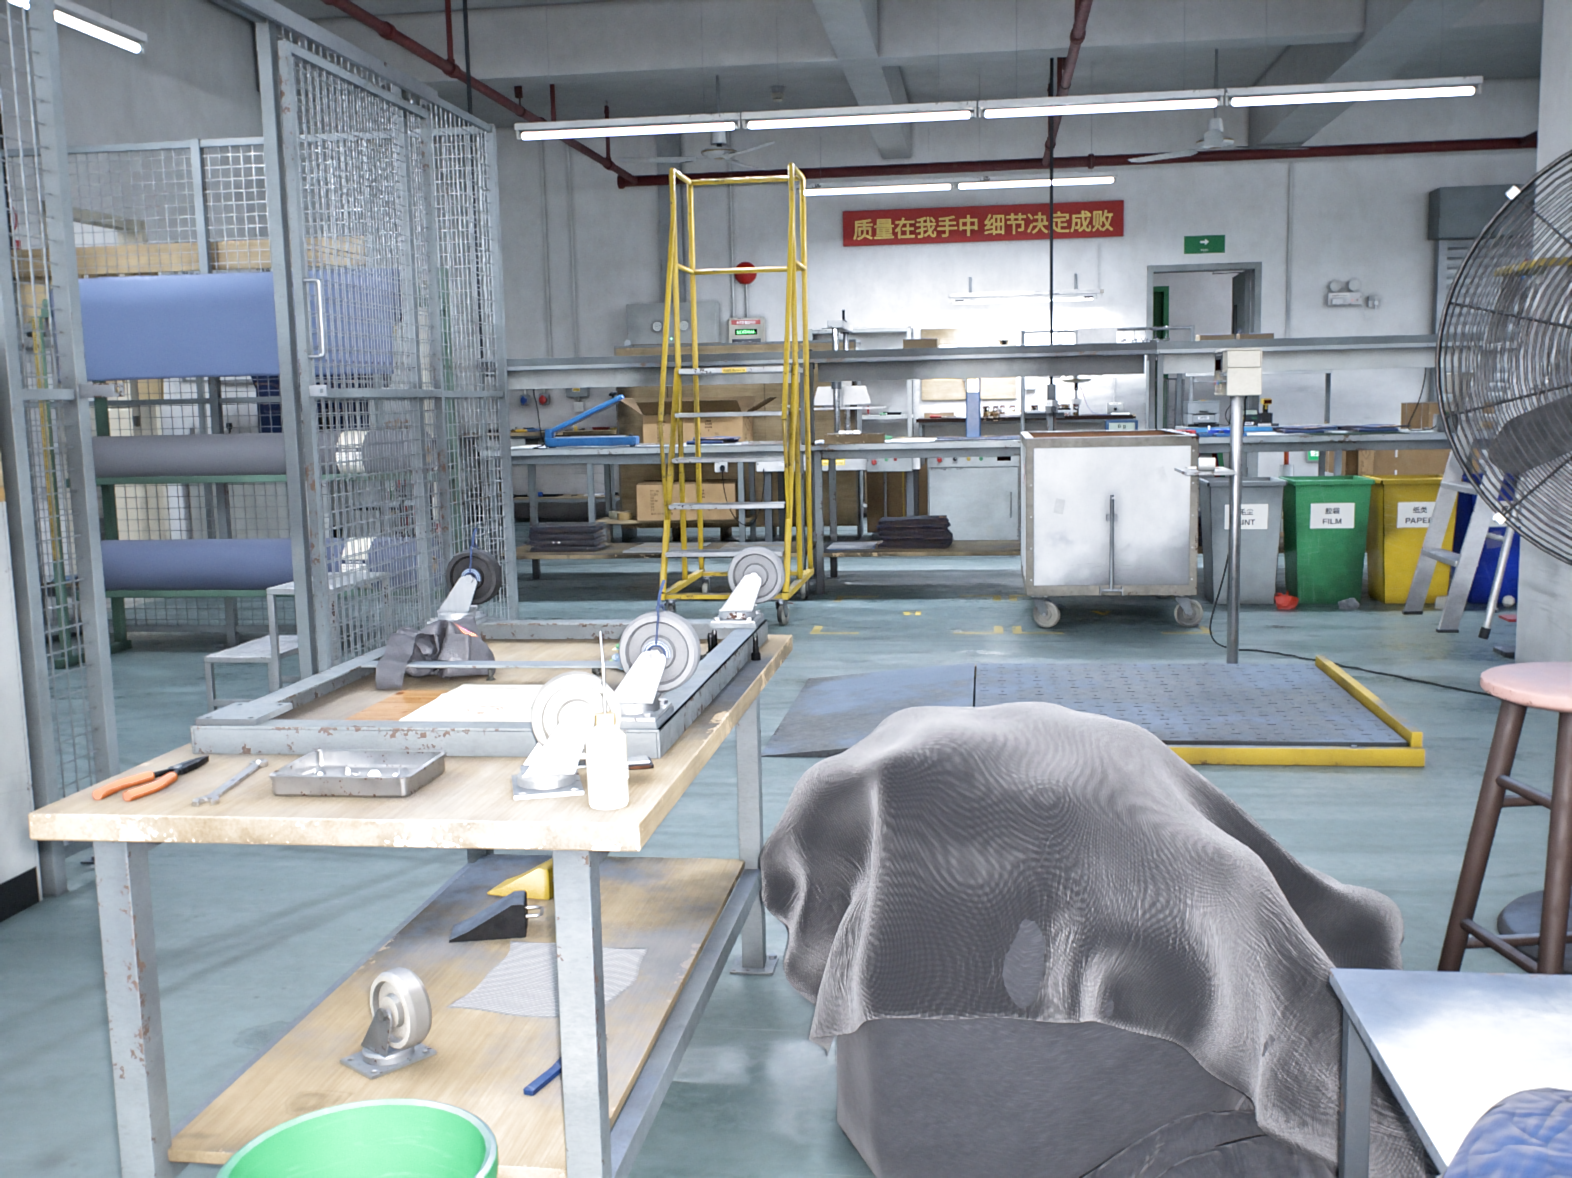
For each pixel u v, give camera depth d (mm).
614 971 2173
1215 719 4401
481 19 9158
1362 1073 1518
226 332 5872
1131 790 1966
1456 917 2320
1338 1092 1915
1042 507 6450
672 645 1791
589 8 9062
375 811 1566
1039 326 12700
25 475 3109
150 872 3367
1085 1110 1844
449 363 5615
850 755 2096
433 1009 2053
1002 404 12831
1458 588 4985
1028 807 1934
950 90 11927
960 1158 1883
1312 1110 1884
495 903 2371
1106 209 12472
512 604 6328
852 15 7880
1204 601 7273
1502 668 2260
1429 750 4221
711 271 7523
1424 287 12244
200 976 2741
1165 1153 1824
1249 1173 1805
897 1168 1915
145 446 6136
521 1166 1625
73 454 3310
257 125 9417
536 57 9145
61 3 5306
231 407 9077
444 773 1721
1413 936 2803
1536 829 3454
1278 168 12270
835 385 9695
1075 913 1840
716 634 2468
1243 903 1910
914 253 12757
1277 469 12597
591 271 13153
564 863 1536
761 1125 2131
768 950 2806
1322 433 7592
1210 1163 1805
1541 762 4060
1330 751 4066
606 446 8251
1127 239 12506
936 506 9660
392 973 1854
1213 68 11328
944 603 7408
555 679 1635
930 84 11679
